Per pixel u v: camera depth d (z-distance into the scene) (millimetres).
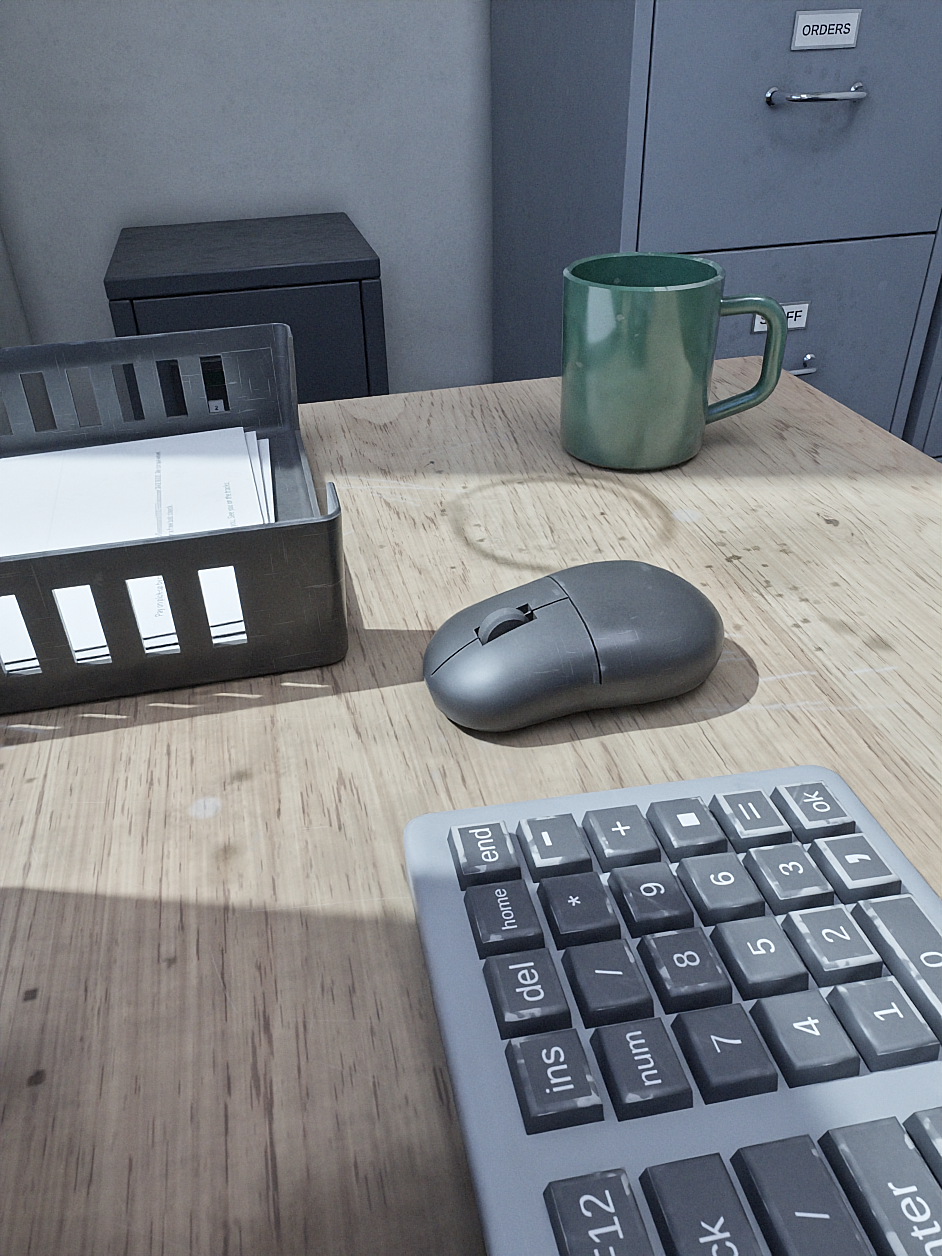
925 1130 188
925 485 480
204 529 443
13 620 383
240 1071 225
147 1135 213
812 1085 201
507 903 233
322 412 594
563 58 1256
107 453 522
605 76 1133
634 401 479
